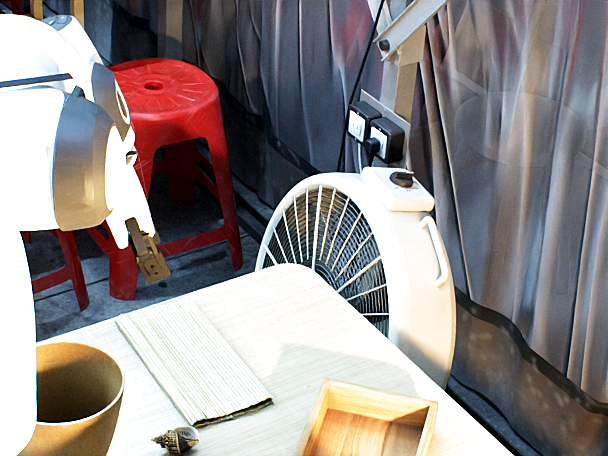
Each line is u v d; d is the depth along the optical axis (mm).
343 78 4173
